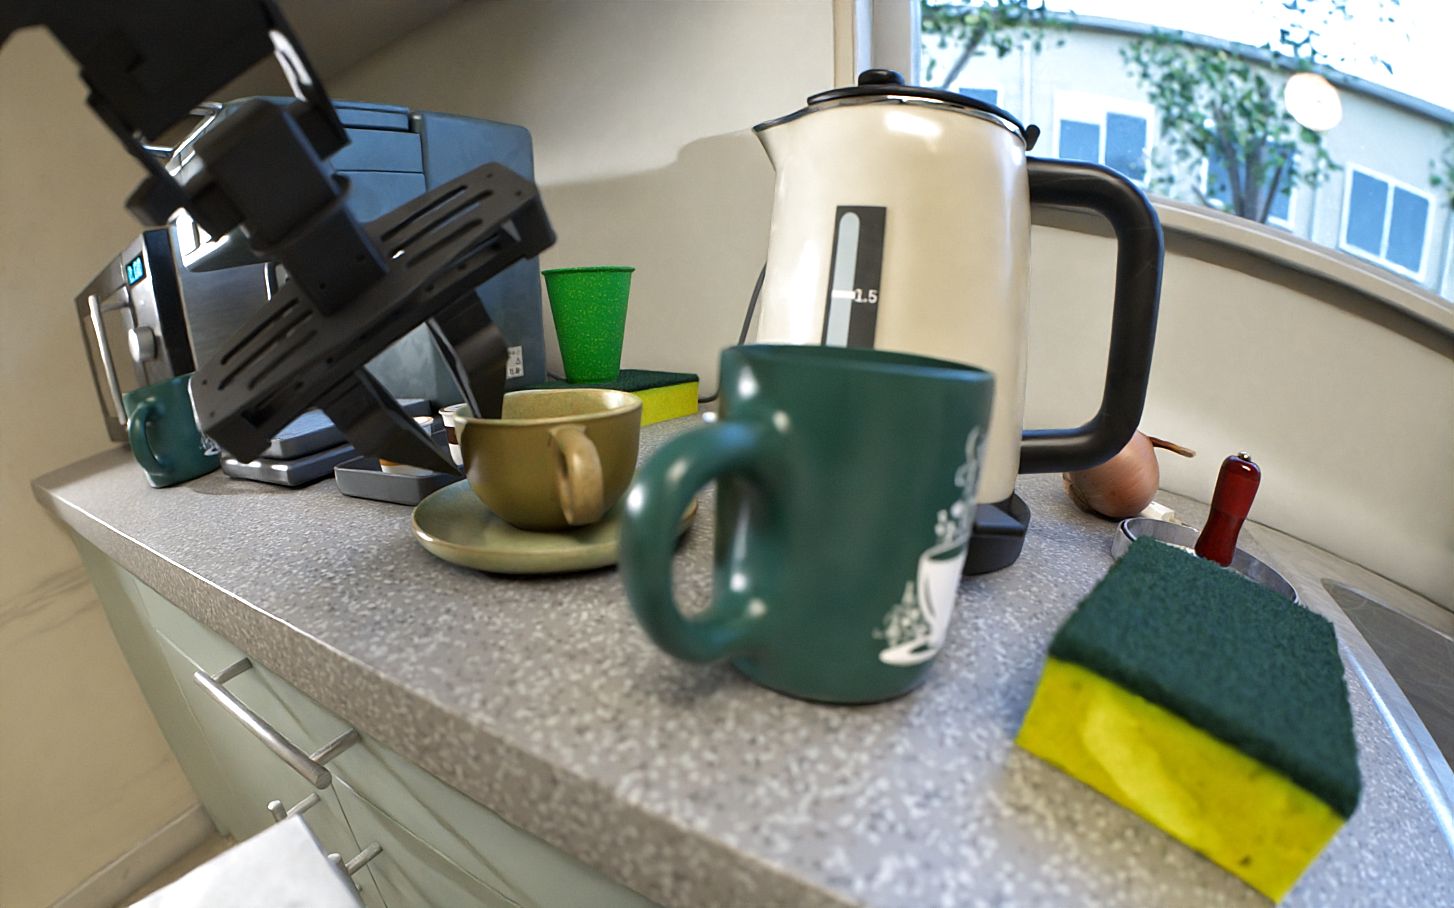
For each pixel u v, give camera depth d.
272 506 0.406
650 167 0.574
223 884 0.162
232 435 0.193
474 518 0.320
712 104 0.495
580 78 0.544
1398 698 0.170
